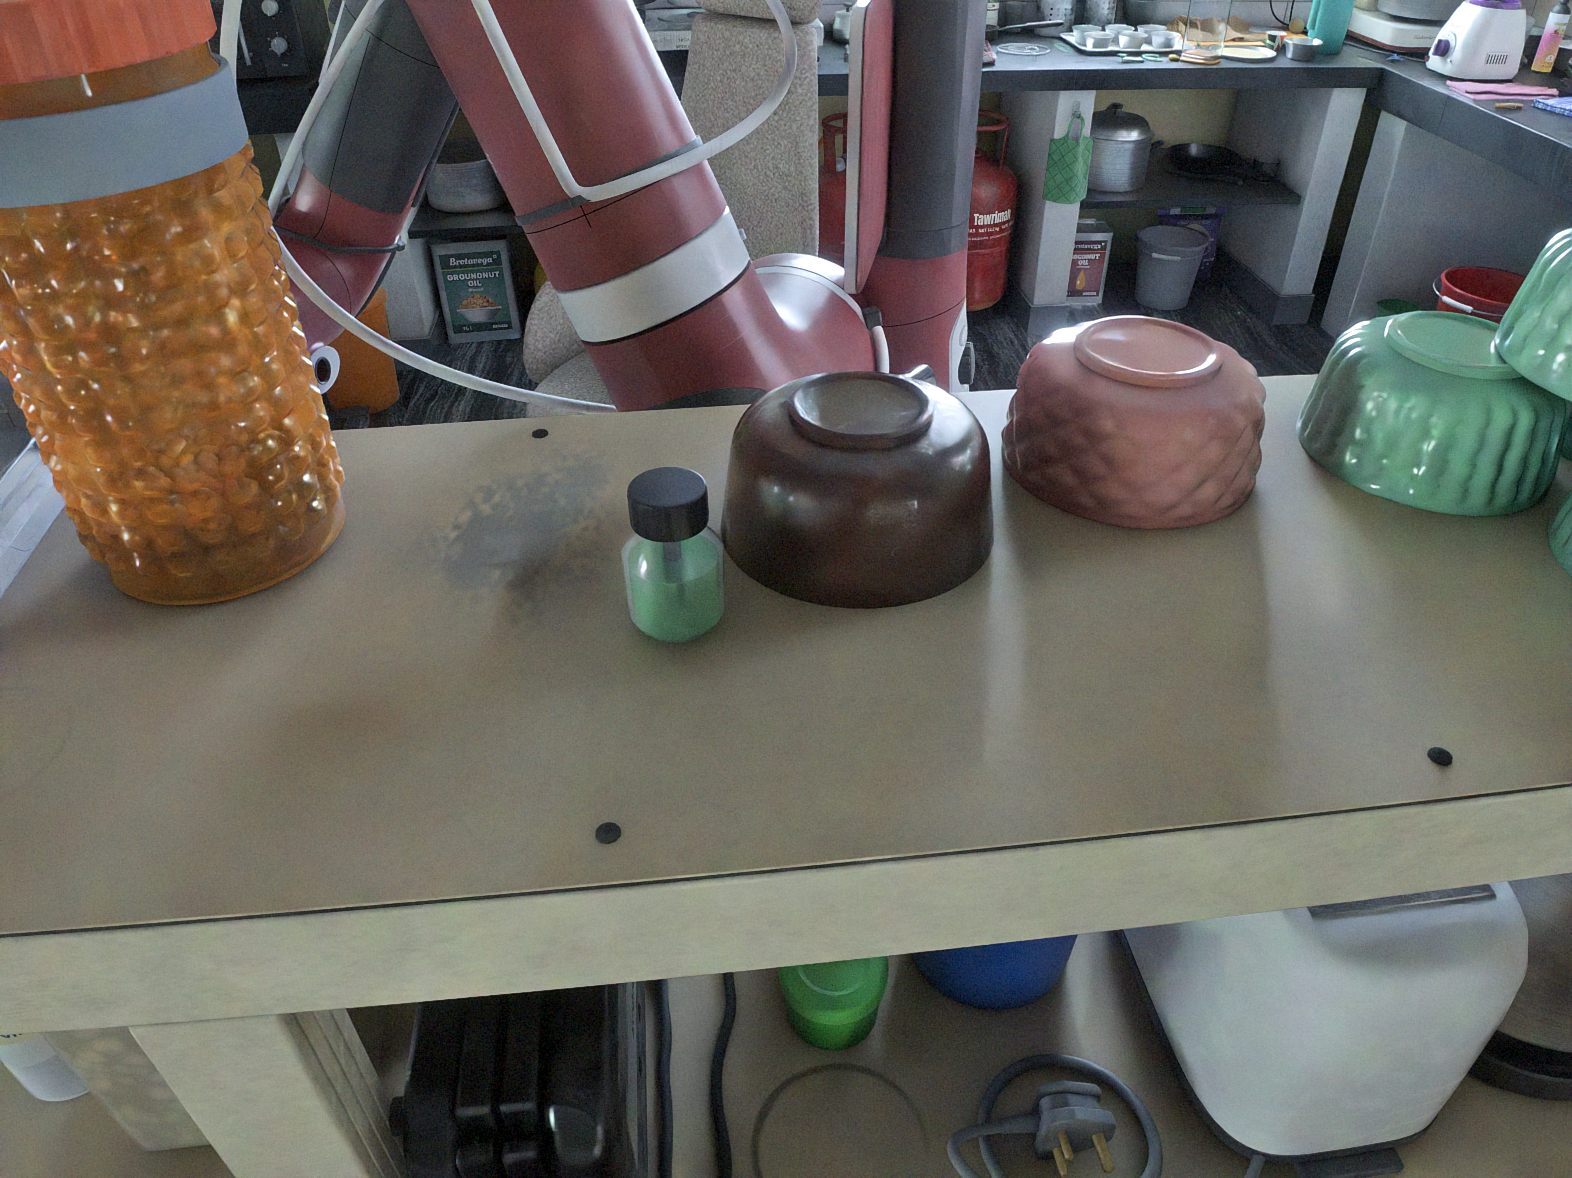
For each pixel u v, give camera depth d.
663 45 3.005
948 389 0.801
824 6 3.412
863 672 0.403
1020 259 3.576
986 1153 0.597
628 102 0.525
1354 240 3.388
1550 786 0.358
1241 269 3.789
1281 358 3.416
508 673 0.403
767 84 2.121
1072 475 0.479
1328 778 0.359
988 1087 0.628
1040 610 0.432
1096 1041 0.664
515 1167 0.432
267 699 0.392
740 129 0.574
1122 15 3.526
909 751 0.371
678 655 0.411
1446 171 3.189
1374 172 3.255
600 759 0.368
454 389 3.255
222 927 0.320
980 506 0.441
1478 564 0.456
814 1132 0.620
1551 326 0.452
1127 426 0.458
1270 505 0.492
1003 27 3.509
